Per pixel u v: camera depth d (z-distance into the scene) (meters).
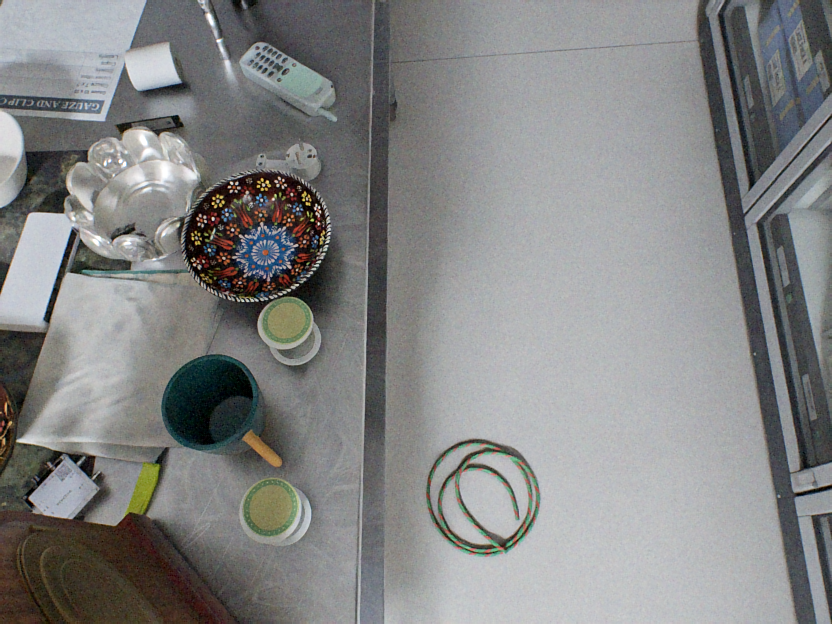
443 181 1.772
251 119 0.800
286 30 0.856
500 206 1.732
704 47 1.827
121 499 0.625
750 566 1.359
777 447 1.369
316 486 0.621
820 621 1.182
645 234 1.678
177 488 0.627
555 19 1.983
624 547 1.385
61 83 0.837
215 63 0.839
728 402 1.496
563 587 1.360
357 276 0.708
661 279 1.626
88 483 0.617
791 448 1.296
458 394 1.535
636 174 1.751
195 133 0.796
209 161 0.778
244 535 0.607
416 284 1.653
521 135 1.820
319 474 0.626
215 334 0.689
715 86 1.744
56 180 0.777
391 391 1.545
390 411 1.526
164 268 0.723
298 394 0.658
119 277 0.717
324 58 0.833
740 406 1.491
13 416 0.604
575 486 1.439
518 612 1.345
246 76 0.823
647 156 1.772
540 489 1.440
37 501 0.613
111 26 0.872
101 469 0.638
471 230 1.707
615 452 1.464
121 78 0.837
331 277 0.709
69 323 0.692
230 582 0.591
